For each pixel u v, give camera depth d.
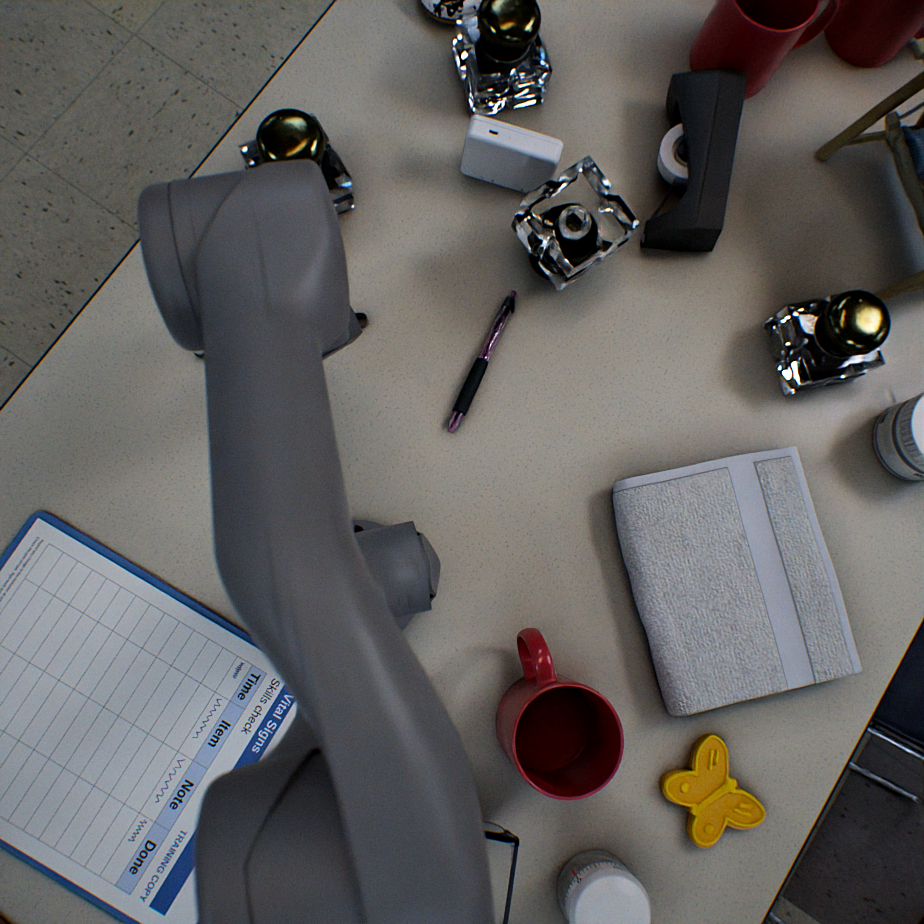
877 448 0.735
